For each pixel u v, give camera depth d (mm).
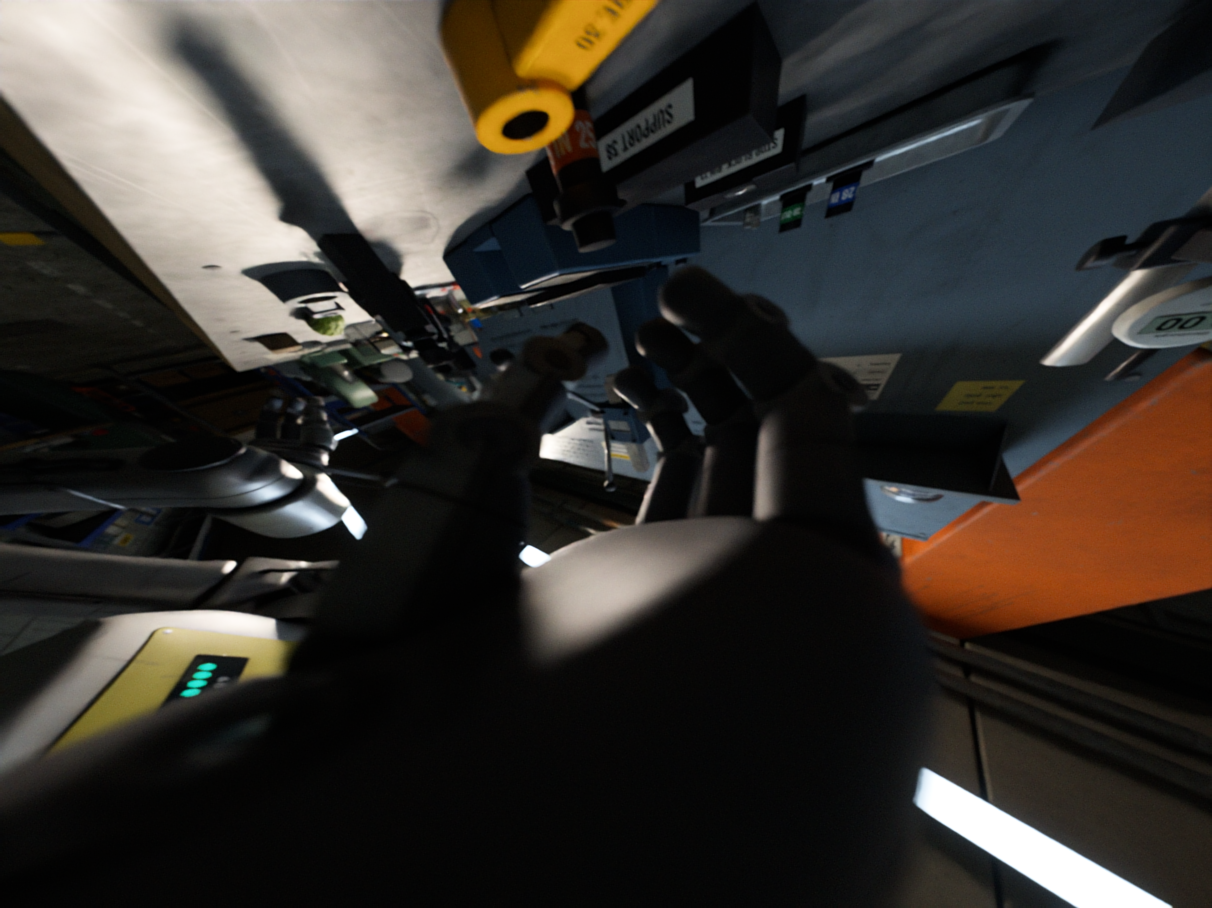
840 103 188
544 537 2290
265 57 78
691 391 86
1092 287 349
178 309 287
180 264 175
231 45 73
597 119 139
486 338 1113
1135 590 660
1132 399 451
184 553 2662
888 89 185
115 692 180
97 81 74
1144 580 633
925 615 1160
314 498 265
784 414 54
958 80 198
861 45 136
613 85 121
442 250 275
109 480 185
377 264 207
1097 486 545
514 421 56
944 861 776
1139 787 805
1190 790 742
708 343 70
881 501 760
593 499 2572
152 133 91
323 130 106
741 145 147
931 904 731
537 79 86
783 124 176
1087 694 901
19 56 65
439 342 360
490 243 256
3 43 63
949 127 208
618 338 783
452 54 84
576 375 72
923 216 372
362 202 159
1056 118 286
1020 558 745
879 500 760
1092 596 726
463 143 133
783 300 521
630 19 75
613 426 529
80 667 177
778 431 52
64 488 181
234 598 317
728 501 60
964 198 346
